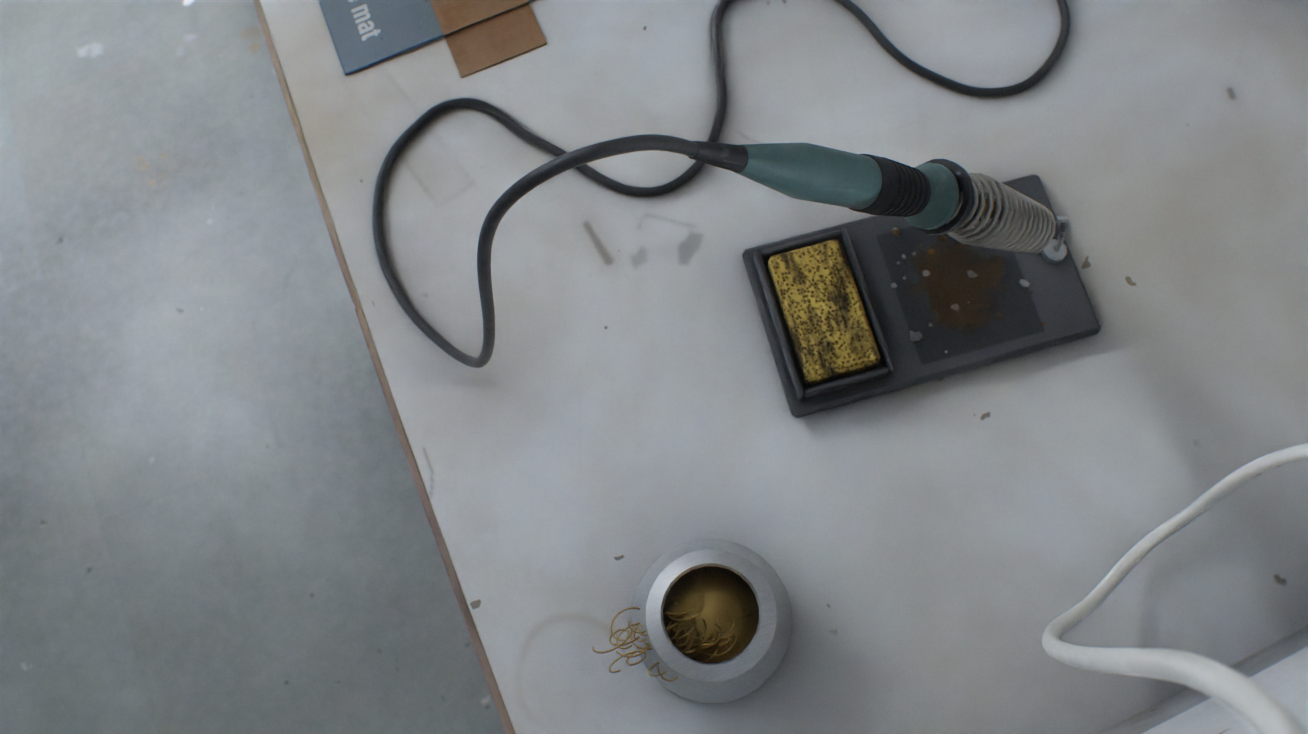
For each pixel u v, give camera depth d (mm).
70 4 1602
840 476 516
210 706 1275
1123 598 492
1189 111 566
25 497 1366
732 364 536
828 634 495
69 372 1416
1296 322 528
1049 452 515
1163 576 494
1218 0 586
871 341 515
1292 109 564
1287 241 541
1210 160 557
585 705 490
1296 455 462
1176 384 522
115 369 1414
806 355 514
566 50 595
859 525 509
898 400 526
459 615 1296
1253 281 536
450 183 573
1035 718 478
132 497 1359
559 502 519
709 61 588
